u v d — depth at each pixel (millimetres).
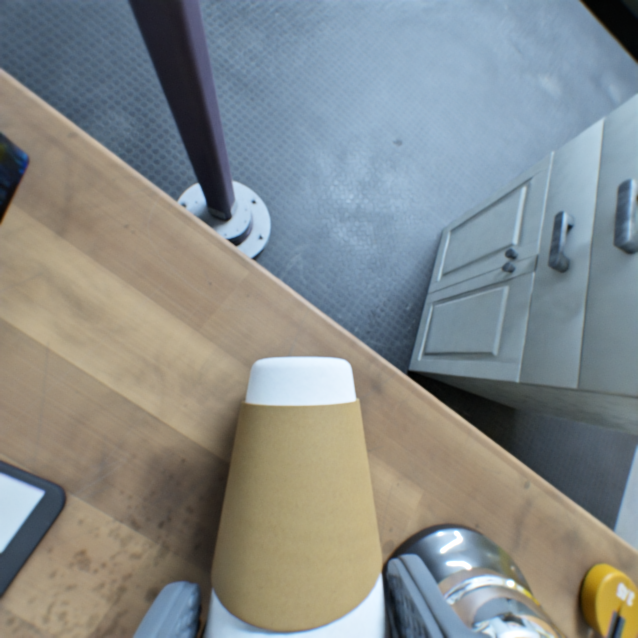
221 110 1099
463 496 150
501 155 1475
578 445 1313
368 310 1134
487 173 1428
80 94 971
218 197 791
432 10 1506
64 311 115
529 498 160
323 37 1285
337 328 146
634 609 156
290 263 1077
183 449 119
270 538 73
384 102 1321
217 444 123
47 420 109
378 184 1241
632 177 569
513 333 708
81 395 113
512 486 159
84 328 116
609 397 508
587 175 670
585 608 155
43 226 118
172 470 117
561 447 1285
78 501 107
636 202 544
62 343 114
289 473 78
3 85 122
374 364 148
